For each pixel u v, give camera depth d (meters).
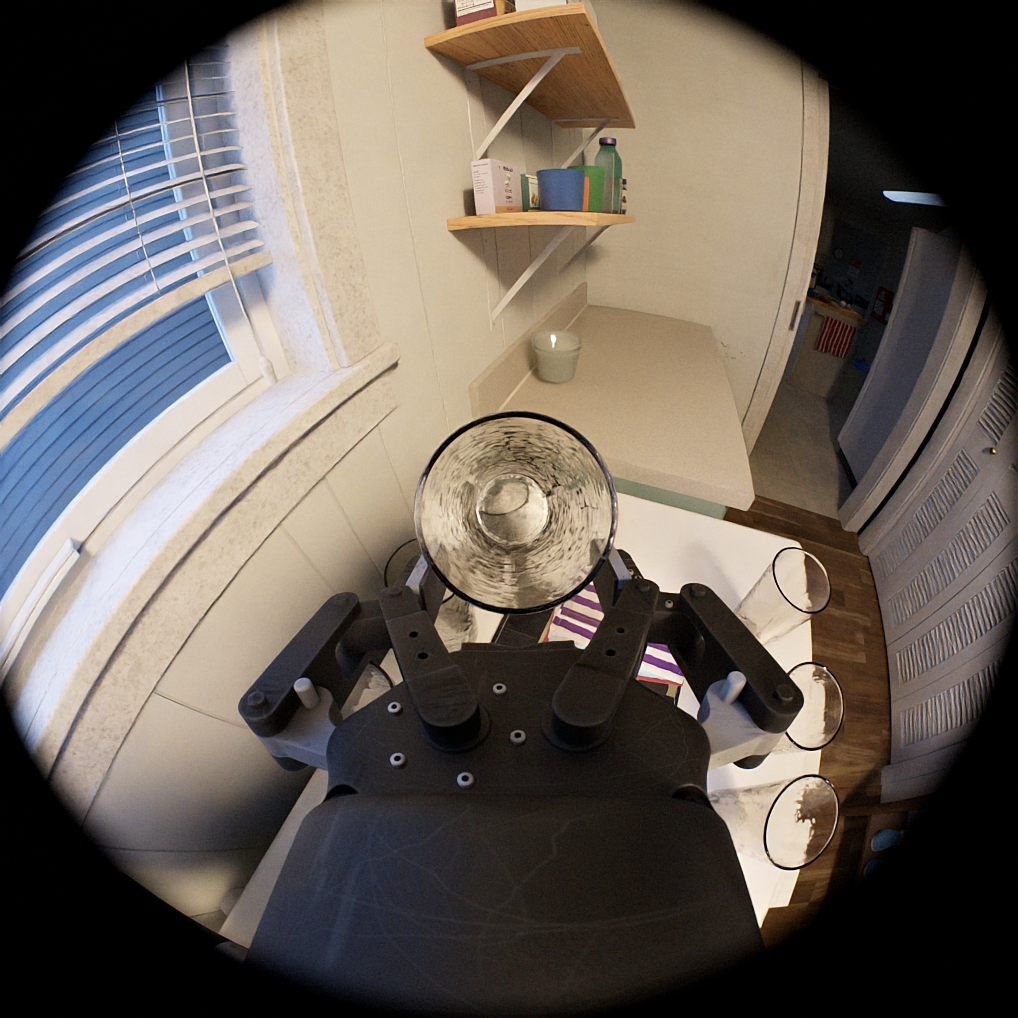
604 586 0.127
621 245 1.072
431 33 0.176
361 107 0.193
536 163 0.571
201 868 0.158
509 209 0.410
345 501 0.395
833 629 0.995
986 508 0.386
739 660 0.066
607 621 0.083
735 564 0.428
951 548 0.562
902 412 0.873
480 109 0.340
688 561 0.444
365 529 0.442
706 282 1.020
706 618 0.084
